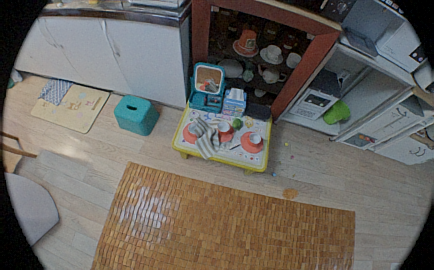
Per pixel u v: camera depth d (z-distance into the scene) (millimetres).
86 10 617
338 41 720
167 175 1183
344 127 1405
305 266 1023
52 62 1039
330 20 615
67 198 1011
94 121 1281
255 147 1045
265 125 1139
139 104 1194
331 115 1306
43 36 757
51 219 849
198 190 1167
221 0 630
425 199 1358
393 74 729
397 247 1119
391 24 634
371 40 707
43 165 1068
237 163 1005
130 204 1067
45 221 790
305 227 1140
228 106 1044
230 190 1195
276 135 1436
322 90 1066
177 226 1053
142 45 793
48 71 1163
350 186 1322
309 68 818
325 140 1482
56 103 1277
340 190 1296
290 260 1034
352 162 1424
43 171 1051
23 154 957
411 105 897
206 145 1009
